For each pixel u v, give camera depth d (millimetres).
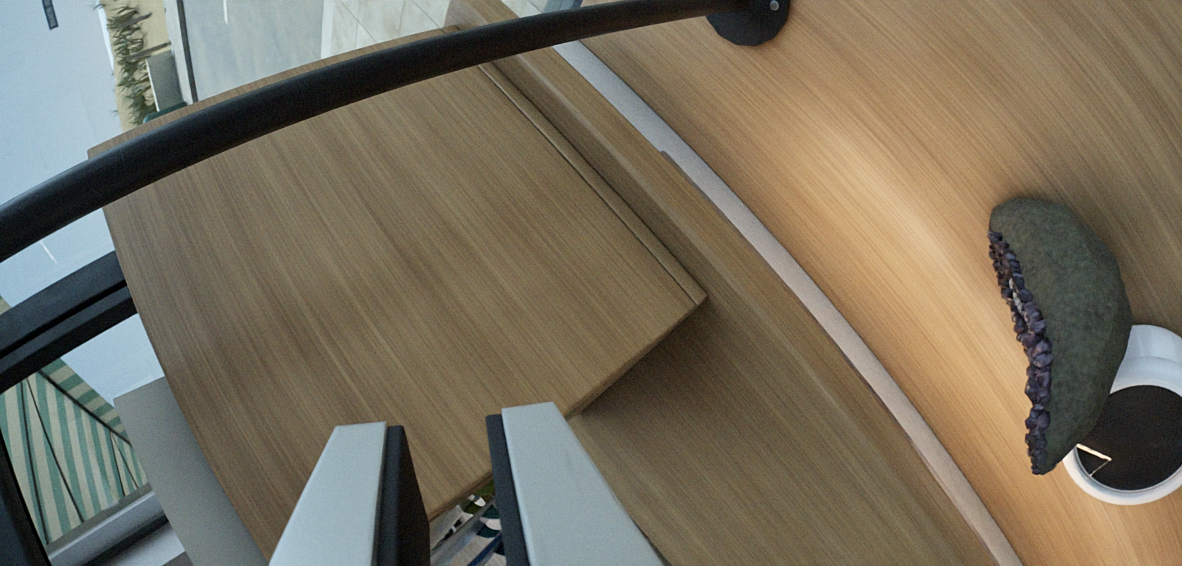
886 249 356
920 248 335
